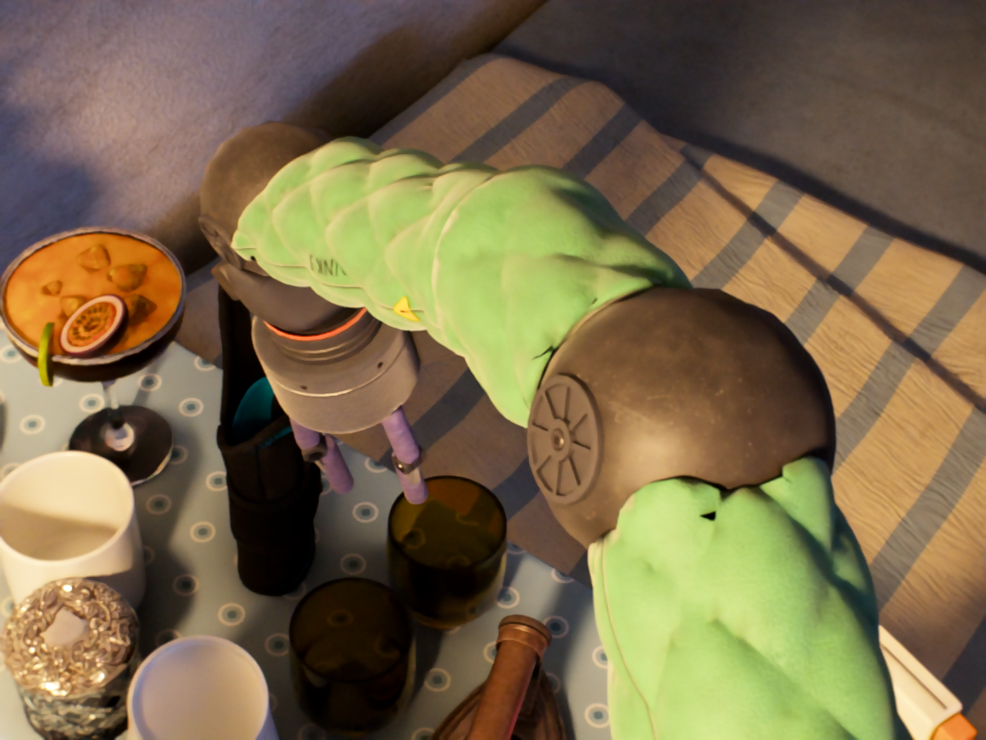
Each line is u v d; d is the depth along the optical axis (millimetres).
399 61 2222
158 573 1220
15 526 1182
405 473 1031
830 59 2302
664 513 549
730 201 1972
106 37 1708
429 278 674
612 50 2285
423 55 2268
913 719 929
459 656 1189
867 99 2251
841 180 2157
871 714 534
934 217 2121
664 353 561
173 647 976
